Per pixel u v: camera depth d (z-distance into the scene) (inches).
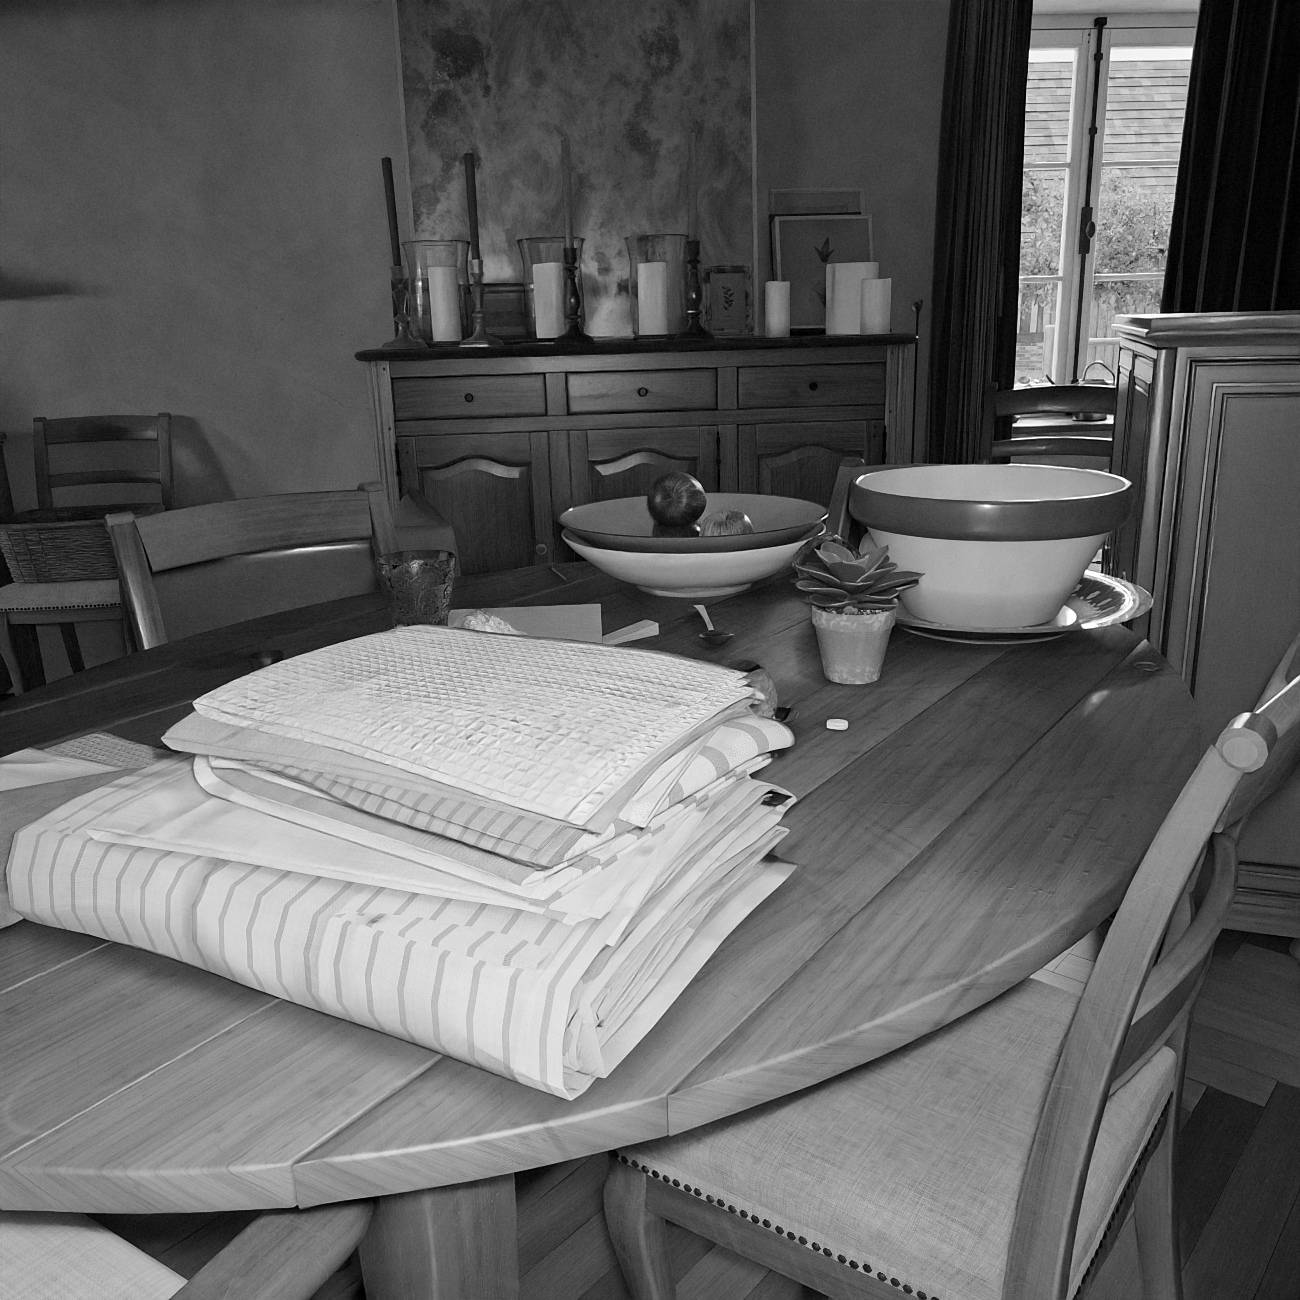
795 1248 36.87
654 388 123.96
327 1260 23.73
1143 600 53.90
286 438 143.13
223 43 130.47
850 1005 25.47
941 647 52.55
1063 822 34.27
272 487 144.68
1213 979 78.13
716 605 61.54
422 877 24.79
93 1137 21.96
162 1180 21.07
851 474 74.03
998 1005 44.77
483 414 123.49
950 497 61.35
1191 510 69.73
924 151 138.96
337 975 24.08
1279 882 74.14
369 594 66.66
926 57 136.04
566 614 60.49
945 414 140.24
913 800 36.10
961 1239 33.89
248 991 26.68
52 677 149.49
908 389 146.83
